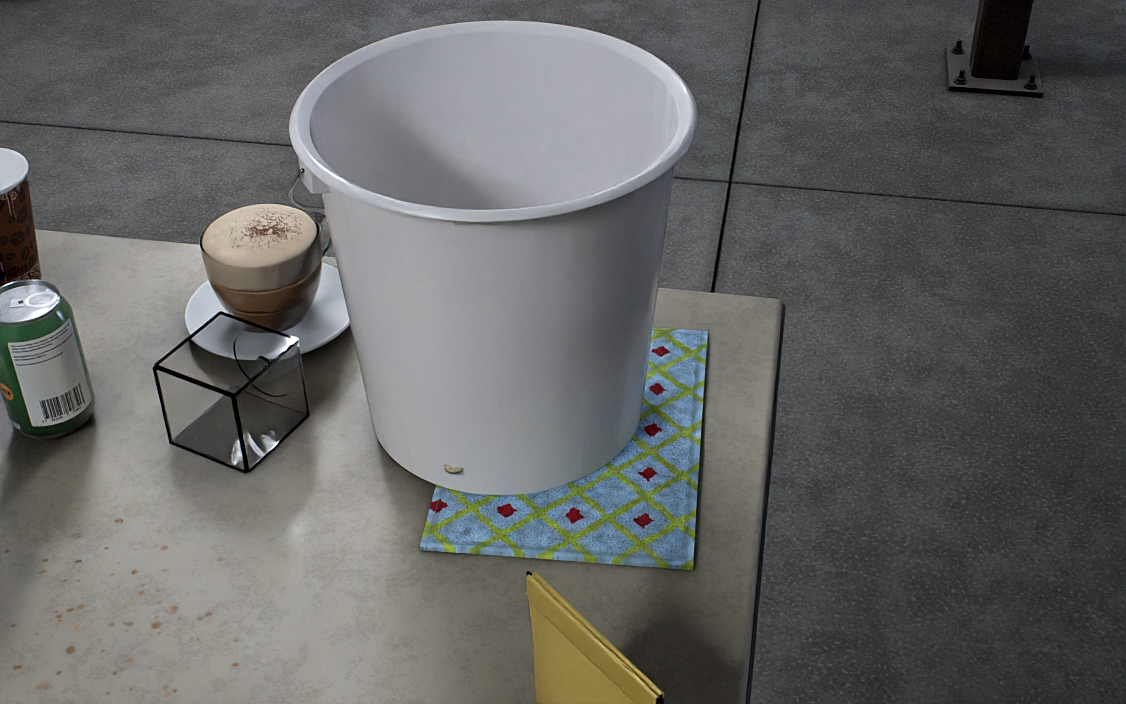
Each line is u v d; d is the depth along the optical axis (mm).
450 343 975
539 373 994
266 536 1046
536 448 1042
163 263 1324
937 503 2147
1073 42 3372
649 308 1045
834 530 2102
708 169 2916
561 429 1038
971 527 2107
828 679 1885
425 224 912
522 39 1103
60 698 930
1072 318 2513
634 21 3467
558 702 884
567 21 3468
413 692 933
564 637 848
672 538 1037
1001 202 2815
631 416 1098
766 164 2932
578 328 981
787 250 2683
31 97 3166
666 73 1039
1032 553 2065
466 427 1026
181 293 1287
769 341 1229
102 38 3399
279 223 1186
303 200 2825
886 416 2305
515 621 981
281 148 2987
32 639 969
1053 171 2908
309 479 1094
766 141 3006
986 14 3116
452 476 1065
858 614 1974
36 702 928
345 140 1066
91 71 3264
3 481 1092
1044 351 2439
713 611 988
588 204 901
